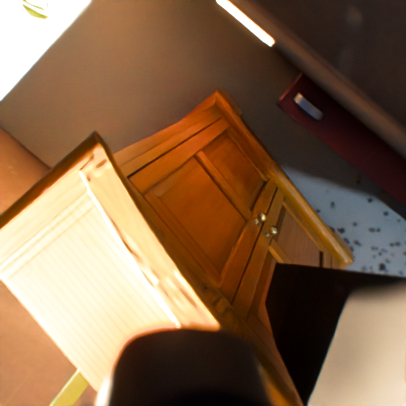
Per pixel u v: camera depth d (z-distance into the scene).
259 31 0.176
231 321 0.122
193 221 0.146
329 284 0.113
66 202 0.122
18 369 0.306
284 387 0.124
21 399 0.310
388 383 0.093
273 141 0.259
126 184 0.115
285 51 0.176
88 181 0.119
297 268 0.125
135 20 0.257
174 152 0.165
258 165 0.240
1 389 0.311
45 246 0.126
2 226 0.126
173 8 0.253
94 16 0.260
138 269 0.114
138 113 0.267
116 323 0.127
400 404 0.090
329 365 0.109
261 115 0.257
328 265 0.229
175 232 0.131
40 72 0.271
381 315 0.097
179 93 0.261
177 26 0.255
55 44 0.267
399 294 0.093
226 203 0.176
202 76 0.258
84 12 0.261
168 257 0.112
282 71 0.251
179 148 0.171
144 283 0.123
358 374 0.100
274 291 0.137
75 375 0.166
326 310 0.112
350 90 0.219
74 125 0.274
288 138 0.257
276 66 0.251
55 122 0.275
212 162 0.191
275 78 0.252
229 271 0.143
